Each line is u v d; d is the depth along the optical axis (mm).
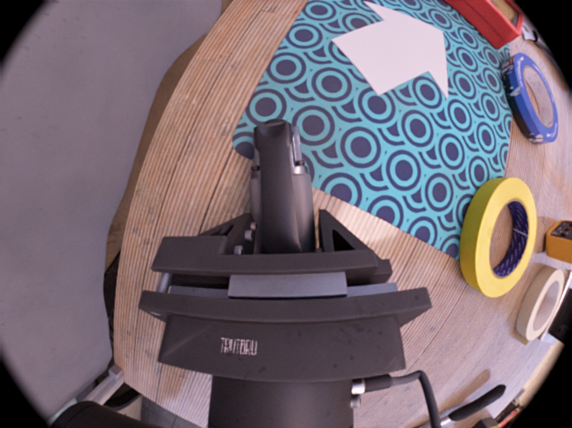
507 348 153
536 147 130
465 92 138
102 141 130
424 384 63
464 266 146
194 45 266
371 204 158
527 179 137
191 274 74
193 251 77
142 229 182
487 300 154
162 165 175
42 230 99
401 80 145
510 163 140
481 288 130
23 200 74
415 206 155
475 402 148
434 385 168
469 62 133
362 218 162
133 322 195
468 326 159
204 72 164
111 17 78
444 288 159
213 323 61
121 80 122
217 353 54
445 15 128
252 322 59
